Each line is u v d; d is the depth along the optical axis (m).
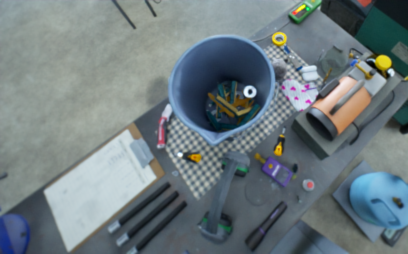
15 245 0.736
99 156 0.885
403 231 1.429
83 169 0.864
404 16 1.126
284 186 0.813
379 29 1.290
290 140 0.911
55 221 0.792
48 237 0.770
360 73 0.765
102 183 0.842
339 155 0.883
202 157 0.883
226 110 0.926
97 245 0.760
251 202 0.814
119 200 0.816
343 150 0.891
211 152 0.891
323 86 0.779
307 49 1.103
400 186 1.241
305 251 0.766
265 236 0.768
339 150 0.891
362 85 0.682
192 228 0.780
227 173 0.683
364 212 1.288
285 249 0.975
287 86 1.011
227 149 0.896
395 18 1.166
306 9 1.172
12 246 0.733
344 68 1.055
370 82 0.750
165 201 0.801
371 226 1.427
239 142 0.908
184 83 0.818
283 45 1.113
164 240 0.765
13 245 0.734
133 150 0.892
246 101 0.939
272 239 0.764
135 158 0.881
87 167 0.867
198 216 0.795
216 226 0.639
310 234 0.864
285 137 0.916
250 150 0.894
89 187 0.836
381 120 0.943
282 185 0.815
